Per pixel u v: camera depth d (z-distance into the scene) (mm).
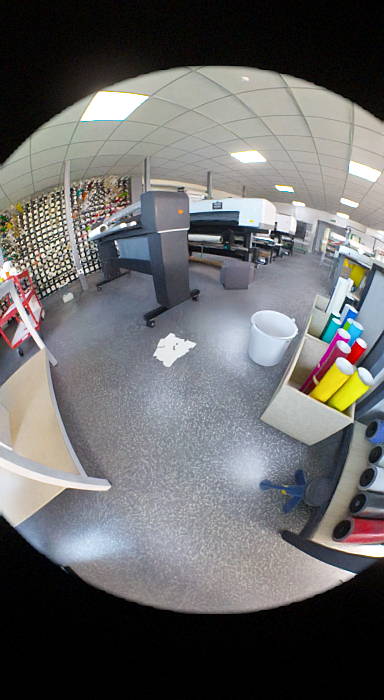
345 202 2614
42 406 460
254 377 989
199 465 587
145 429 705
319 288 2371
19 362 879
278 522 331
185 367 1043
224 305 1682
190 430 725
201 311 1580
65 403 720
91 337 1254
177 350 1150
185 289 1402
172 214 893
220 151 1604
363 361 624
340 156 671
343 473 352
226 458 616
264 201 1537
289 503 379
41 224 1386
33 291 1195
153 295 1883
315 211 5384
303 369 843
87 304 1803
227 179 3527
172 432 709
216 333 1320
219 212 2098
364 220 3295
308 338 739
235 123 657
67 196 1015
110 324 1412
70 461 323
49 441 345
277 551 192
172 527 325
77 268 1938
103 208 2502
